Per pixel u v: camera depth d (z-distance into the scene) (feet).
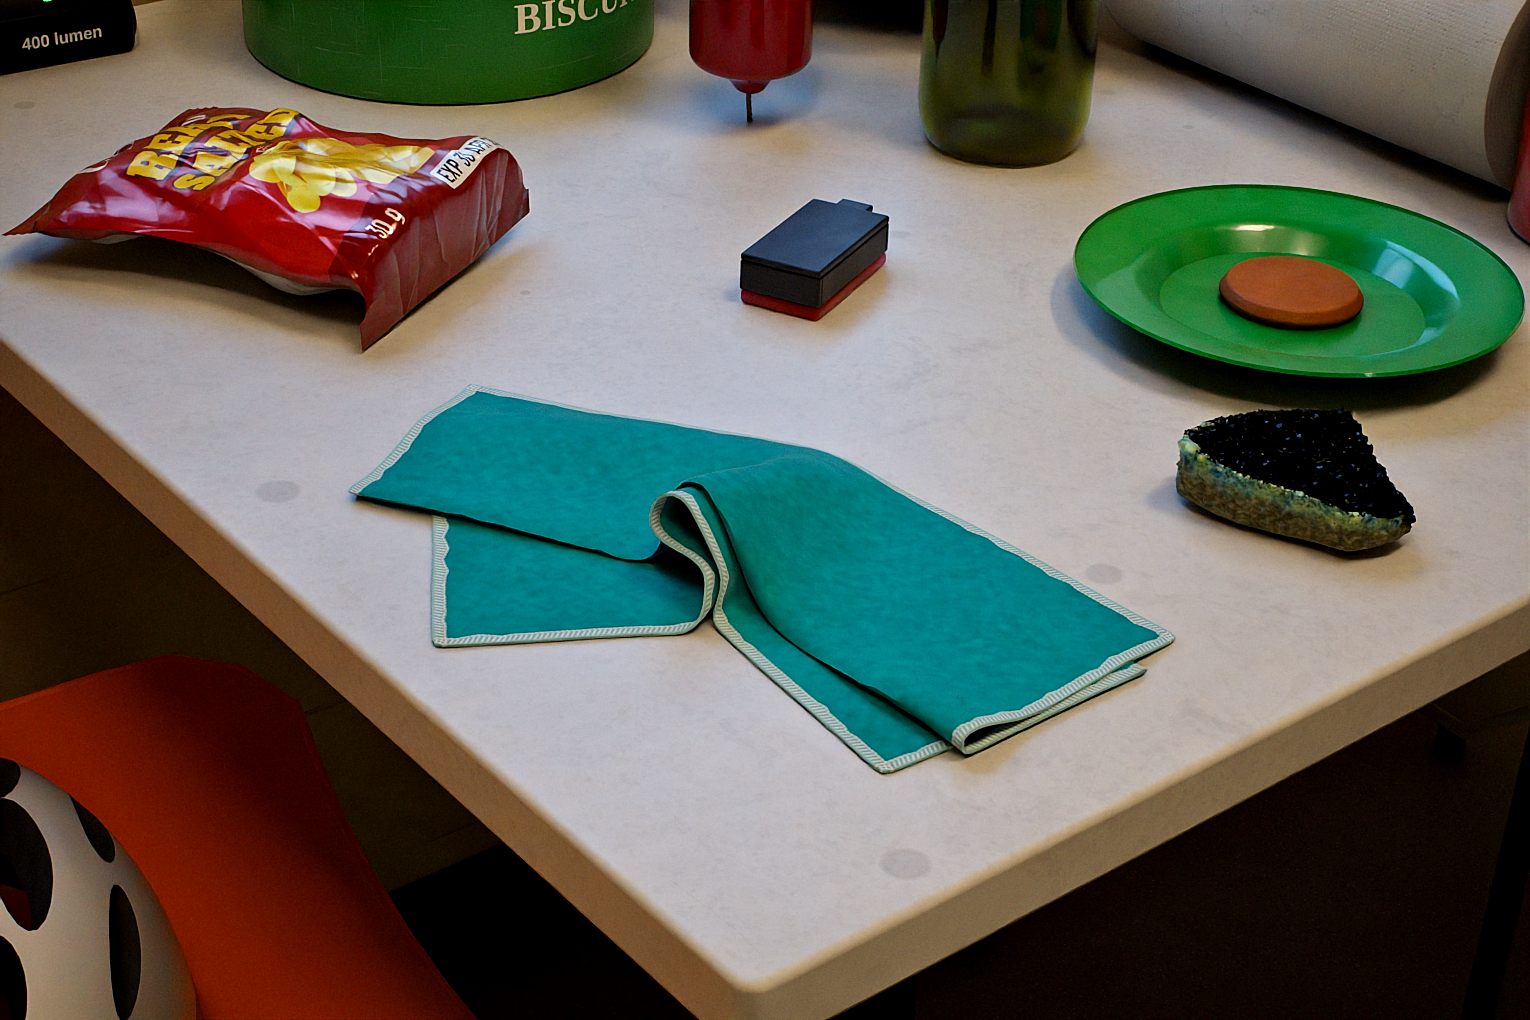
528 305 3.138
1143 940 5.857
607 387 2.954
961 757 2.337
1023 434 2.885
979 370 3.021
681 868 2.183
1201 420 2.928
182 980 3.115
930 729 2.367
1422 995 5.720
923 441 2.863
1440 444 2.895
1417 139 3.537
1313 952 5.838
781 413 2.911
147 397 2.898
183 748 3.817
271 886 3.606
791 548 2.564
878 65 3.912
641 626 2.505
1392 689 2.510
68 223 3.120
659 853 2.200
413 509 2.697
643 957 2.174
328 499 2.710
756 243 3.152
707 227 3.360
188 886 3.591
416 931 5.508
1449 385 3.025
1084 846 2.272
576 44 3.742
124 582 4.640
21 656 4.565
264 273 3.070
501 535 2.648
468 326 3.082
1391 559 2.669
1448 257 3.215
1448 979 5.771
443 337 3.054
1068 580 2.603
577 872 2.225
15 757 3.759
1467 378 3.042
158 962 3.041
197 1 4.071
